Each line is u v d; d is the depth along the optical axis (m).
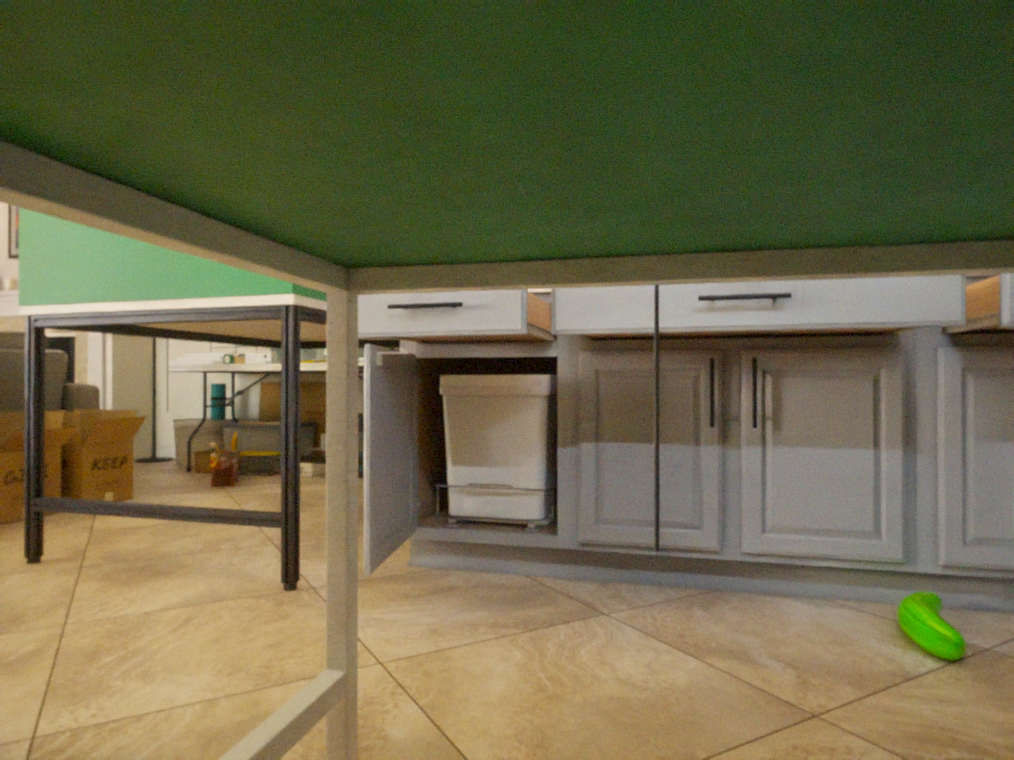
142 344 5.409
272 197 0.554
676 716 1.193
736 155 0.452
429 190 0.534
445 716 1.192
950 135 0.416
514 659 1.440
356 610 0.909
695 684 1.320
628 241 0.722
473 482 2.099
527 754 1.070
